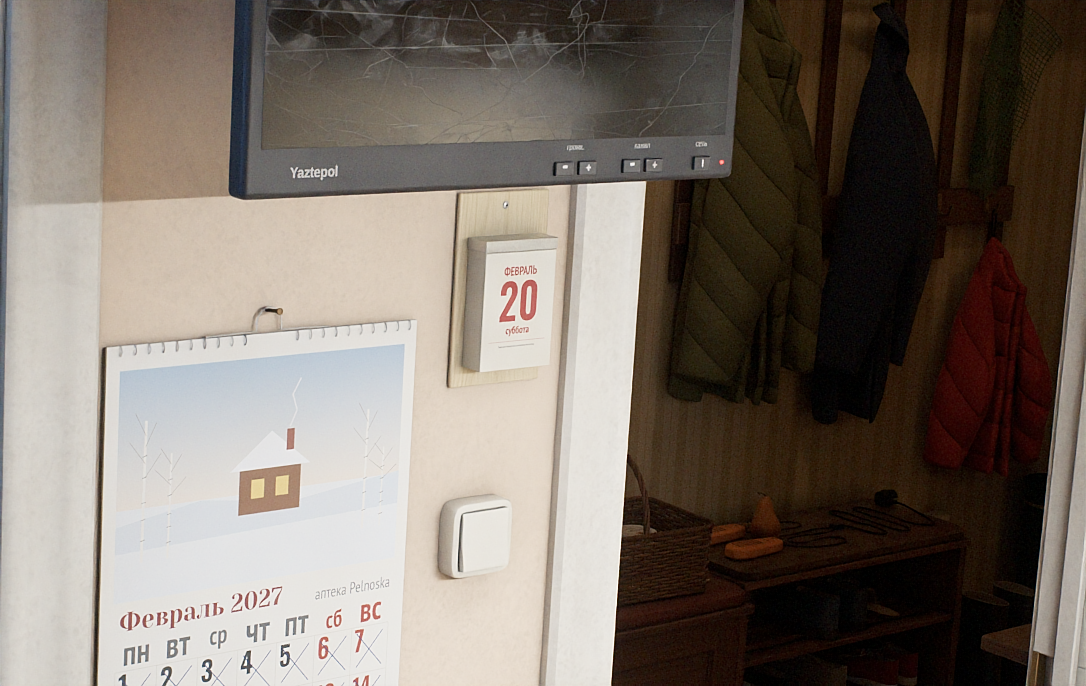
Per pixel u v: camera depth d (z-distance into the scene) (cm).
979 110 589.8
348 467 202.5
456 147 178.6
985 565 631.7
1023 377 600.5
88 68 178.7
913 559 583.4
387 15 172.3
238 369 193.4
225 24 187.4
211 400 192.3
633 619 493.6
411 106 175.1
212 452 193.3
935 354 602.5
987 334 589.4
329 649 204.8
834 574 593.1
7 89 175.7
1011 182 609.3
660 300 537.3
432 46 175.4
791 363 543.8
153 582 192.0
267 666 200.9
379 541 206.2
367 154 173.5
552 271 209.8
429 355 206.7
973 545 626.8
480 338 206.2
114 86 182.1
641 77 189.2
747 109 520.7
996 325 595.9
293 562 200.6
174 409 190.2
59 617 186.3
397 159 175.3
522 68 181.2
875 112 553.4
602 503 221.8
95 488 187.6
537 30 181.5
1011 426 610.0
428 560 210.9
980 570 630.7
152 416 189.0
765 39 525.2
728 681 517.9
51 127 178.1
